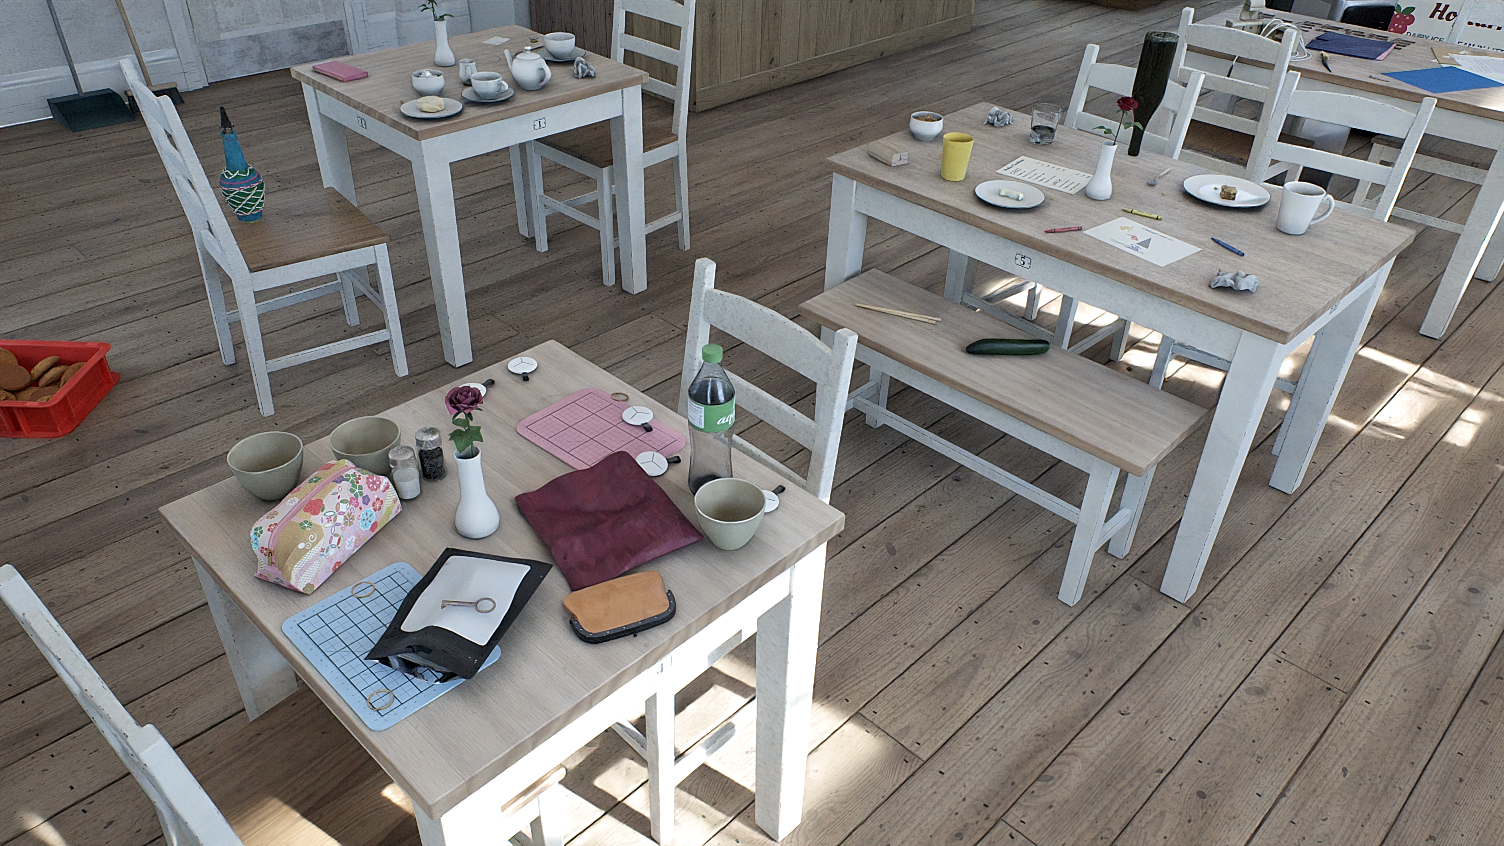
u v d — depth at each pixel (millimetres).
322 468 1475
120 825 1957
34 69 4770
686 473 1636
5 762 2061
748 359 3355
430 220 2984
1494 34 4660
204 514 1523
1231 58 3670
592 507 1551
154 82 5109
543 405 1776
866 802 2042
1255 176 3093
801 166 4707
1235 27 3708
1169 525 2753
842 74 5823
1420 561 2669
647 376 3255
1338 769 2144
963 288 3273
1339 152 4517
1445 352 3528
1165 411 2358
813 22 5579
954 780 2089
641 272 3649
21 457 2833
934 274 3882
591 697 1283
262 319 3459
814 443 1810
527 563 1401
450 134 2905
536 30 5885
